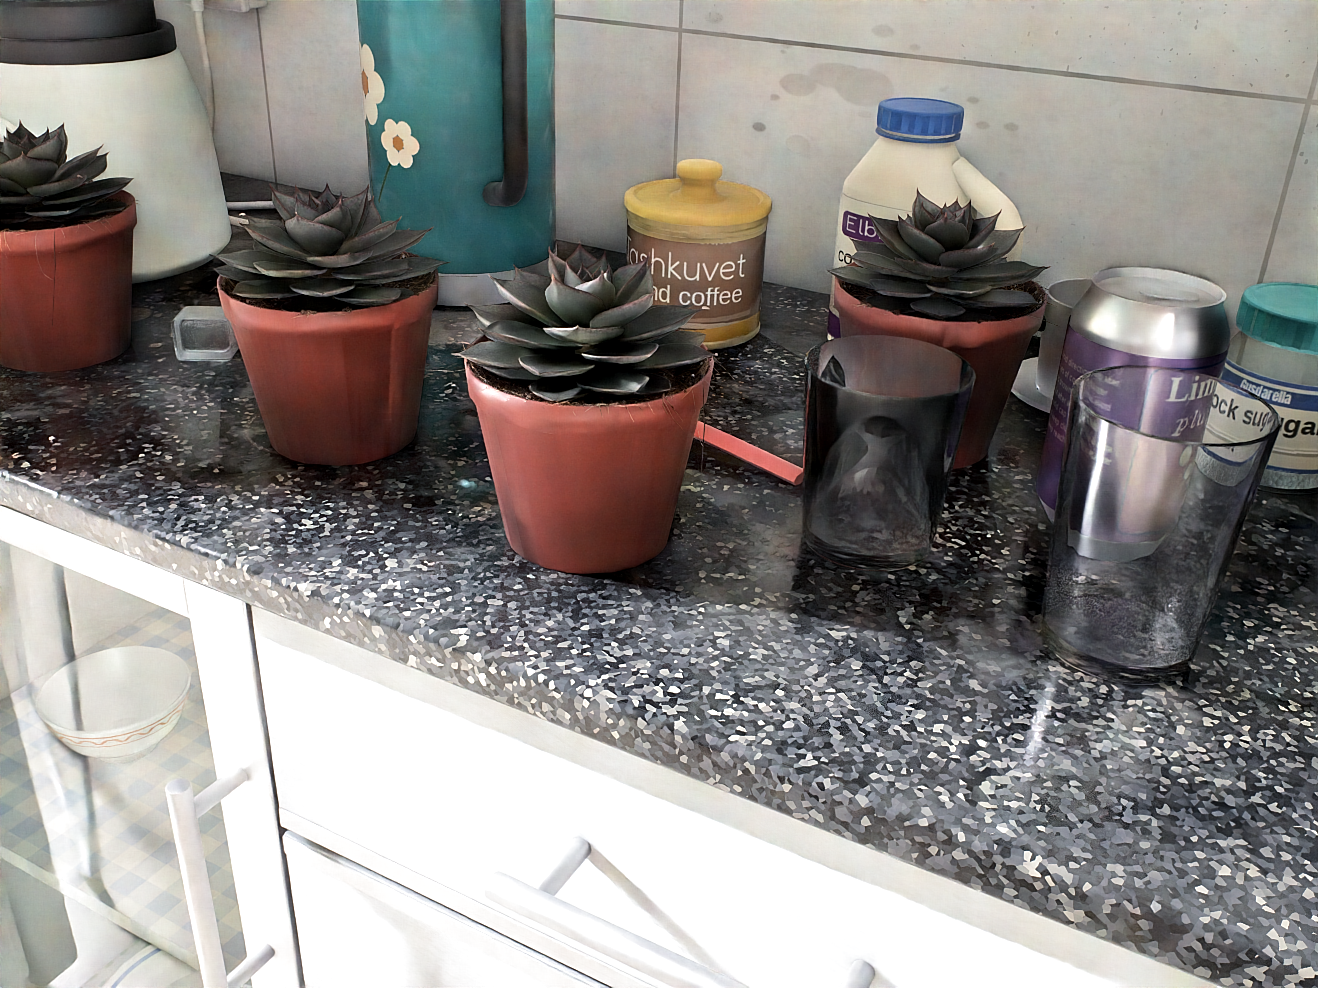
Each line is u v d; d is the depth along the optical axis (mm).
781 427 674
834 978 492
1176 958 380
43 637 1079
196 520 564
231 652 607
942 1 774
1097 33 739
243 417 662
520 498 521
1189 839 404
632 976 554
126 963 1226
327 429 602
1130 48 734
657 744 453
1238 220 742
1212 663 492
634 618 506
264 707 619
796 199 875
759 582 534
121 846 911
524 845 555
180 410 667
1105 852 397
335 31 1012
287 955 699
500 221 801
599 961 561
